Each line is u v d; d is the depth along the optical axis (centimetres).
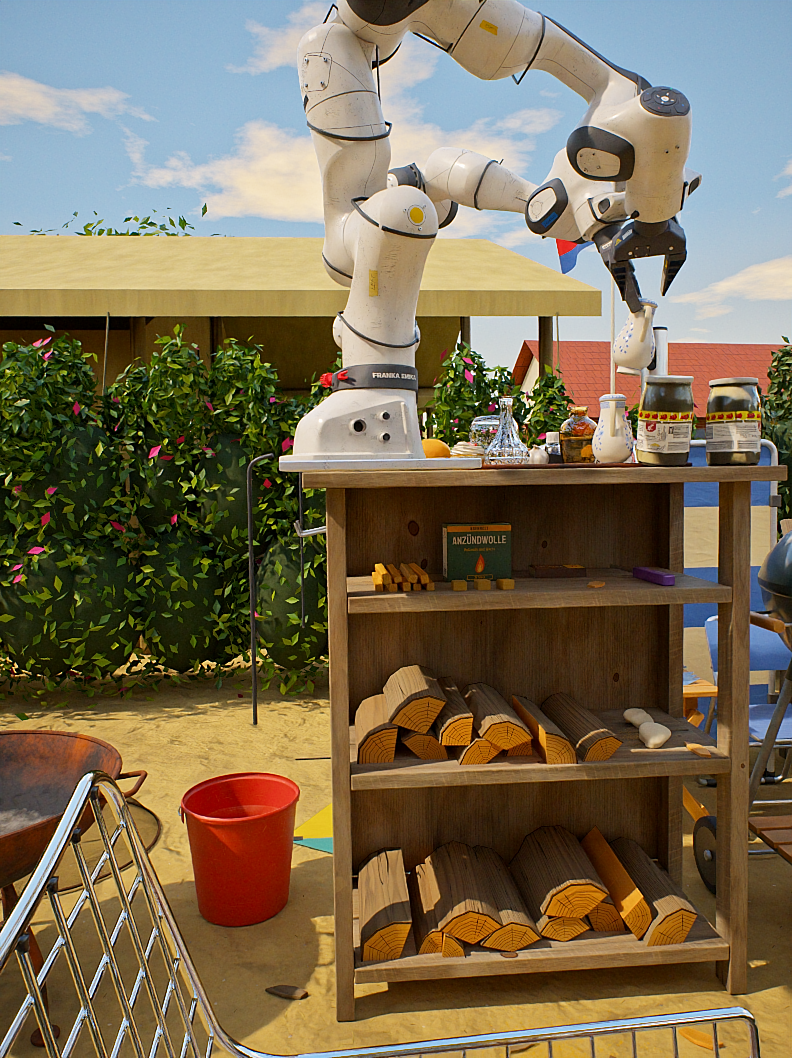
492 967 147.2
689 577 161.0
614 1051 137.5
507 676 179.4
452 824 180.3
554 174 151.8
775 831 179.4
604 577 163.2
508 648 179.1
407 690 156.9
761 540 251.9
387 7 104.5
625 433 146.0
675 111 109.4
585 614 180.1
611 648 181.0
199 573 337.1
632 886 155.9
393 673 174.5
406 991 154.2
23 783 177.4
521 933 149.8
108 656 344.7
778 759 274.6
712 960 150.7
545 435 335.8
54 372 345.5
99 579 339.0
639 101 111.0
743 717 148.5
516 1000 151.1
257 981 158.1
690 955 150.2
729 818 150.1
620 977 157.5
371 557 175.6
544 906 152.4
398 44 117.2
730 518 147.5
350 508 174.6
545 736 146.5
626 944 151.5
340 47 108.7
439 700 150.1
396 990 154.5
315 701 355.0
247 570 376.4
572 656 180.4
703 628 251.9
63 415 333.3
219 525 353.2
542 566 167.4
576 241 163.0
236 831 173.3
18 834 129.9
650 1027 62.2
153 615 341.1
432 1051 60.0
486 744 147.4
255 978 159.0
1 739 182.1
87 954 168.0
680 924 151.2
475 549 159.5
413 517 175.8
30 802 173.2
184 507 360.6
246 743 300.2
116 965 41.9
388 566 164.5
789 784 252.5
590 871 158.2
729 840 150.3
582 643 180.4
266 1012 148.7
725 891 152.3
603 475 138.8
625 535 179.9
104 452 353.0
